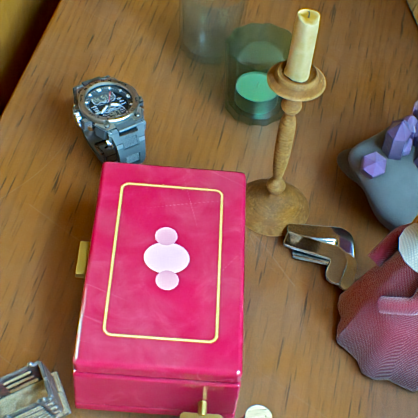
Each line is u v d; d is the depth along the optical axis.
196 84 0.853
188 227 0.663
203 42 0.890
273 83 0.658
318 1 0.941
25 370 0.600
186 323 0.613
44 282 0.705
